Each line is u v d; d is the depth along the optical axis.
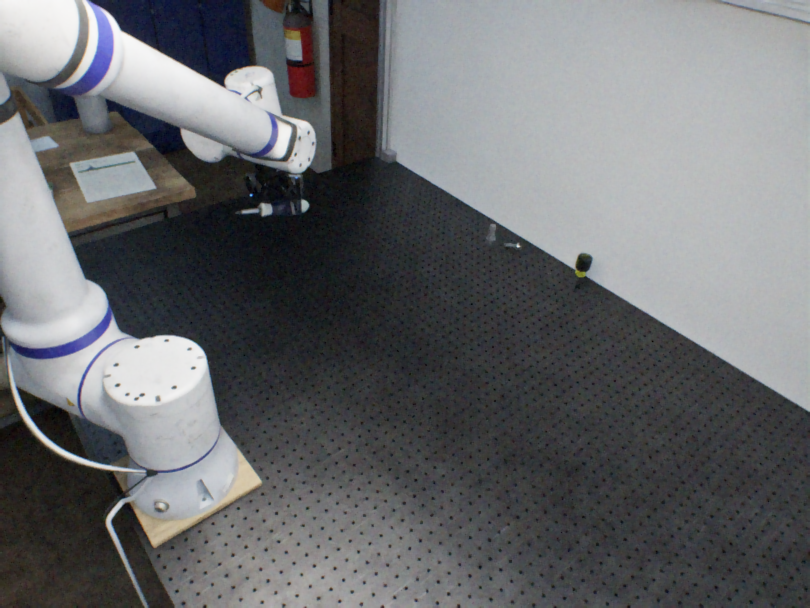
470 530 1.110
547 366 1.454
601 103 1.509
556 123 1.636
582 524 1.132
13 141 0.786
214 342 1.453
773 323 1.378
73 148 2.164
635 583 1.050
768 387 1.442
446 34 1.826
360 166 2.210
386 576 1.035
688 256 1.479
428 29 1.876
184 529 1.074
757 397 1.414
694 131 1.355
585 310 1.630
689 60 1.307
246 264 1.703
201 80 0.907
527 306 1.629
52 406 2.164
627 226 1.582
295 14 3.259
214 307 1.552
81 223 1.832
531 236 1.863
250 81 1.231
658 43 1.345
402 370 1.416
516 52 1.651
